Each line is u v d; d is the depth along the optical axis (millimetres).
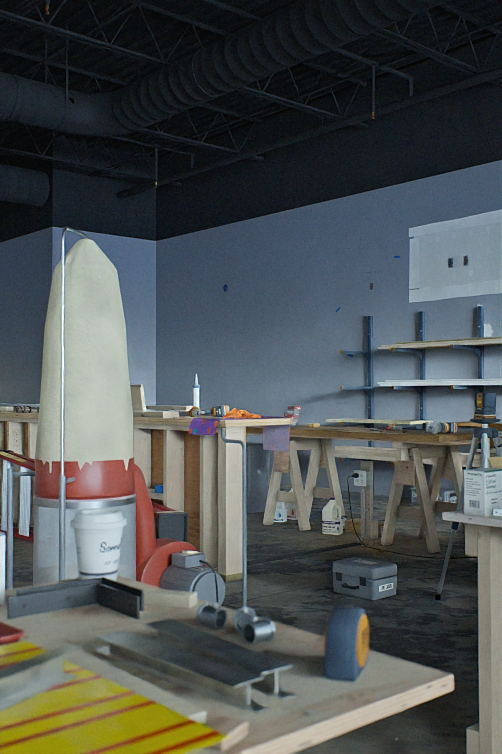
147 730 790
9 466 6715
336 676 979
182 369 11956
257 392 10758
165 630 1101
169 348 12197
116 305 3011
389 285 9172
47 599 1291
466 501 2178
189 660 977
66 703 860
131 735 779
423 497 5931
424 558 5693
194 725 802
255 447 7862
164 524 5123
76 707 849
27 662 908
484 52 8315
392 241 9149
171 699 873
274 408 10517
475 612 4294
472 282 8384
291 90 9761
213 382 11429
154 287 12454
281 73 9225
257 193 10807
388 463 9151
